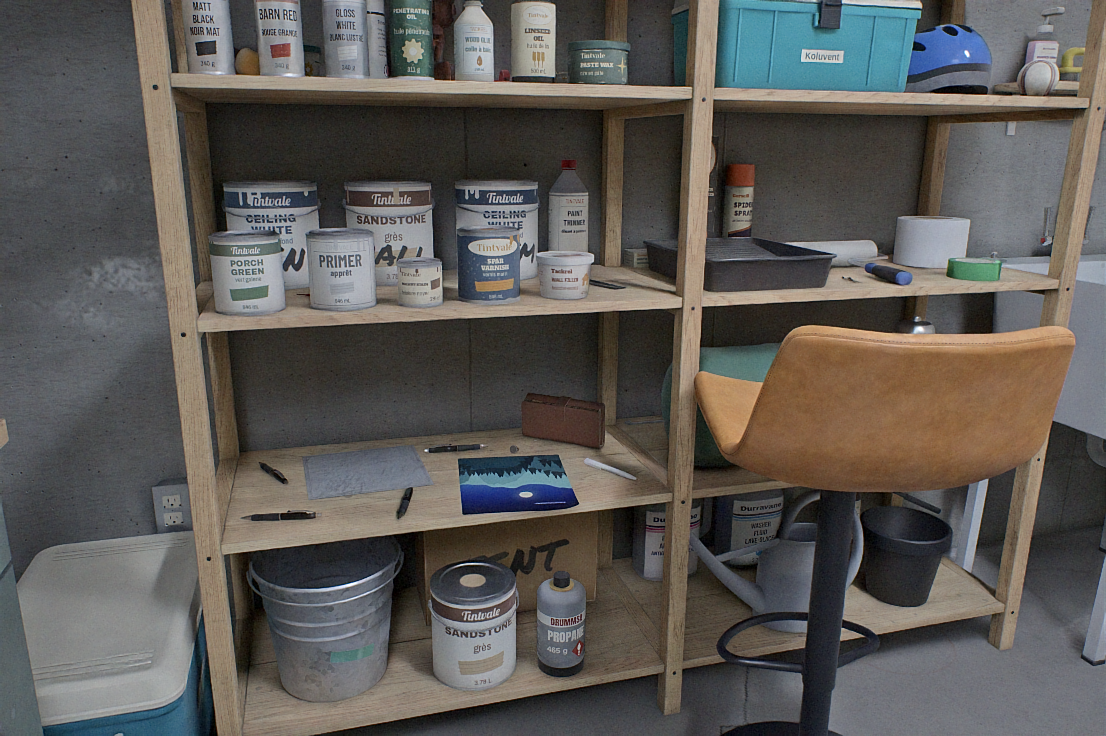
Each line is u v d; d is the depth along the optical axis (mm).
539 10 1313
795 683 1827
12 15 1489
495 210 1627
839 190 2043
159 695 1266
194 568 1583
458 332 1867
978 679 1845
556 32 1759
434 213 1785
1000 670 1877
